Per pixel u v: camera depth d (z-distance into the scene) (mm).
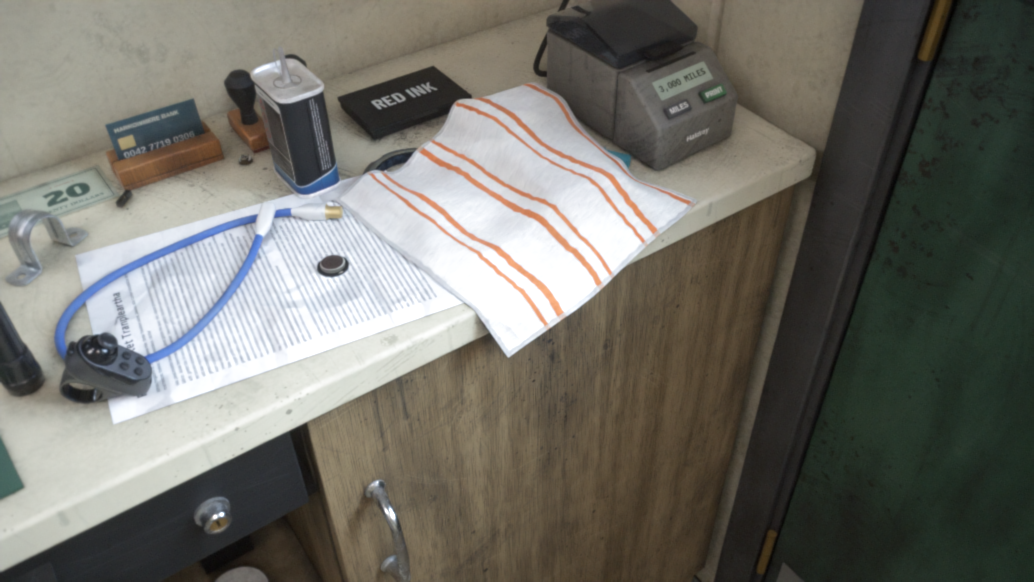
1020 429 876
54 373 698
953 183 829
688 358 1041
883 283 946
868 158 877
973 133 792
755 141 931
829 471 1146
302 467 810
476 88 1017
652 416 1070
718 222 914
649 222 827
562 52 929
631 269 871
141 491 641
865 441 1067
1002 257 817
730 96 898
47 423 661
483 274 768
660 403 1064
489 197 840
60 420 663
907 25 786
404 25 1062
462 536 968
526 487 990
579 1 1194
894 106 831
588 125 957
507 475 952
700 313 998
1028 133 751
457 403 828
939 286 888
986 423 907
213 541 733
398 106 961
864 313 986
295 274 780
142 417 664
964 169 814
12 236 769
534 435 938
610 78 882
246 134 913
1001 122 767
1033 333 822
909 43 791
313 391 686
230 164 908
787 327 1077
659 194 851
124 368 655
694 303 978
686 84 881
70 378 646
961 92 786
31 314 747
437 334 733
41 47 848
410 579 876
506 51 1082
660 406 1068
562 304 768
